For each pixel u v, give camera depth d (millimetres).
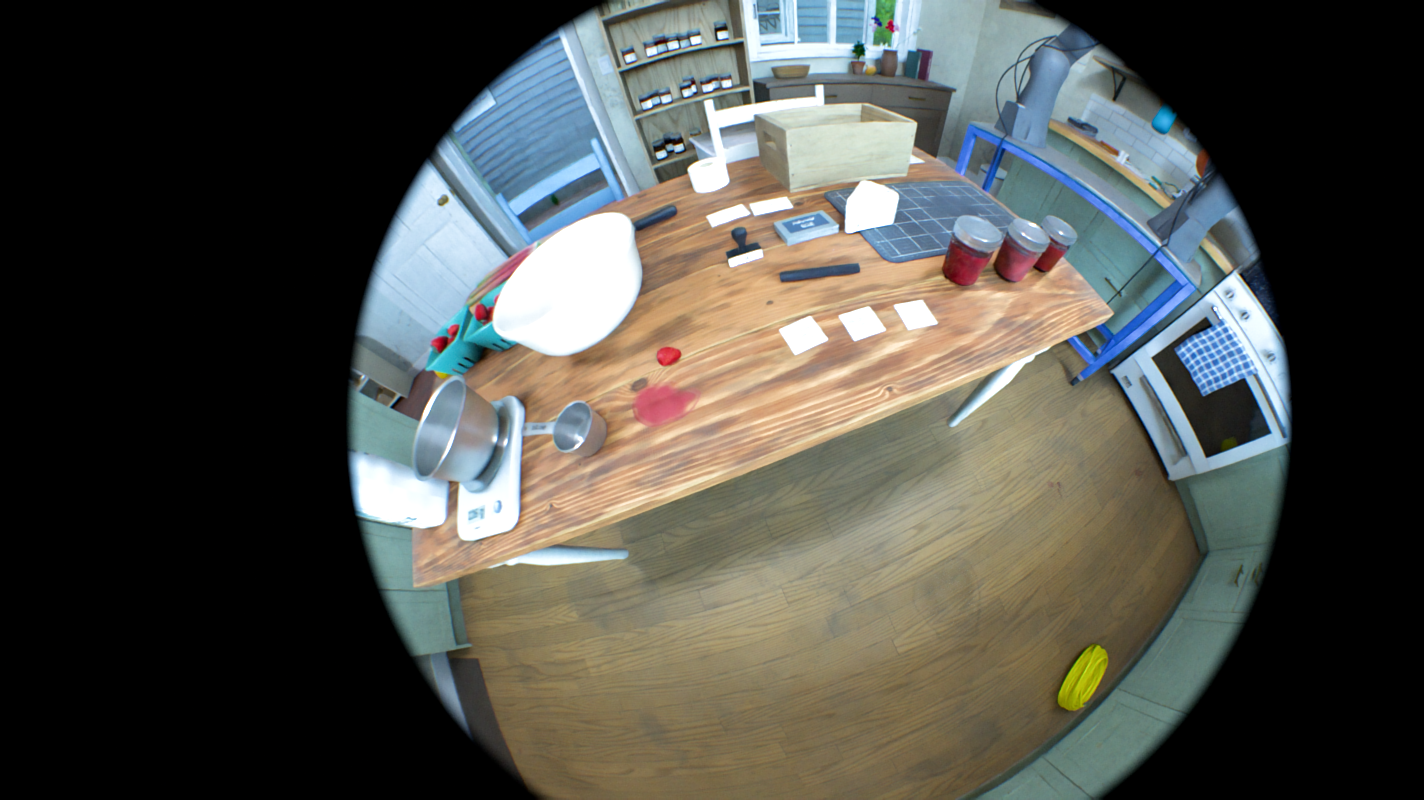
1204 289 582
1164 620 702
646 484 309
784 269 439
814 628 862
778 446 327
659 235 502
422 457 207
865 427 1140
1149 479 1009
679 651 813
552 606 830
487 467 276
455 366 356
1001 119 727
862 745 677
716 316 402
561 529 283
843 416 340
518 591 834
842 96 1169
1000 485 1041
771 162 555
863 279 429
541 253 329
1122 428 1125
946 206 533
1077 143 780
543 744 540
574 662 746
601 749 593
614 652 787
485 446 263
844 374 362
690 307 412
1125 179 694
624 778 545
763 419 339
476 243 997
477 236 969
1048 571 896
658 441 329
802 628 862
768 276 433
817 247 462
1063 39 345
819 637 850
